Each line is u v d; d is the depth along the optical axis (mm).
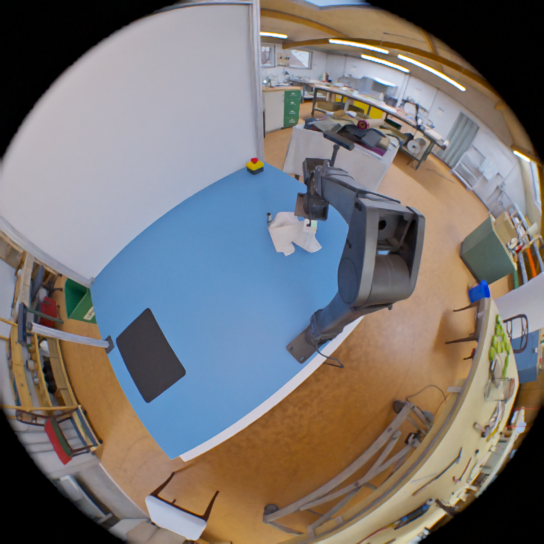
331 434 938
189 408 438
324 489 588
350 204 190
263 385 475
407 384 1036
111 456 665
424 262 1458
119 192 475
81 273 526
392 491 217
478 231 1182
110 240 581
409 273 162
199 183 750
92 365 1055
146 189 566
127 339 511
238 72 352
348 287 189
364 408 1000
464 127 1311
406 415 750
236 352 513
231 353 511
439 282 1371
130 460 710
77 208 353
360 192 157
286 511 497
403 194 1873
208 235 674
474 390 313
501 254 824
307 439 933
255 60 307
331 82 3336
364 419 964
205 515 381
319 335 385
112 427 835
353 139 979
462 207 1989
